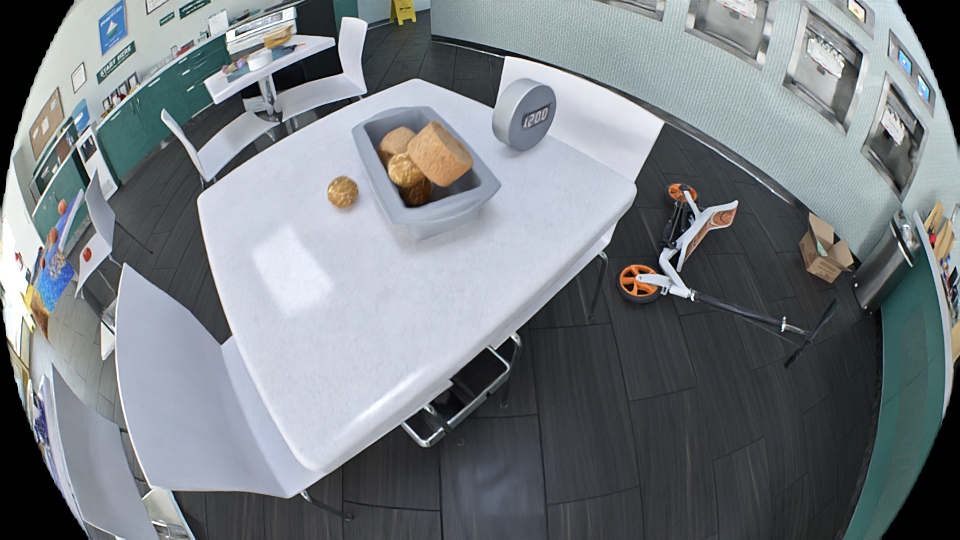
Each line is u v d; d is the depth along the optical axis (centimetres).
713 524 66.9
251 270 38.2
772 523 57.7
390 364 31.7
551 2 217.2
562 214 44.8
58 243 41.6
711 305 111.6
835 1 48.1
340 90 146.2
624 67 217.7
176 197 169.3
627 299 123.3
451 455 91.2
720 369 105.5
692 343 113.4
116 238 145.4
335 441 26.4
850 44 65.5
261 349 31.5
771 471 73.8
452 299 36.5
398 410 30.0
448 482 85.6
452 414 97.0
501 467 89.0
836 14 56.2
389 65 280.2
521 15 243.9
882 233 102.1
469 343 33.8
